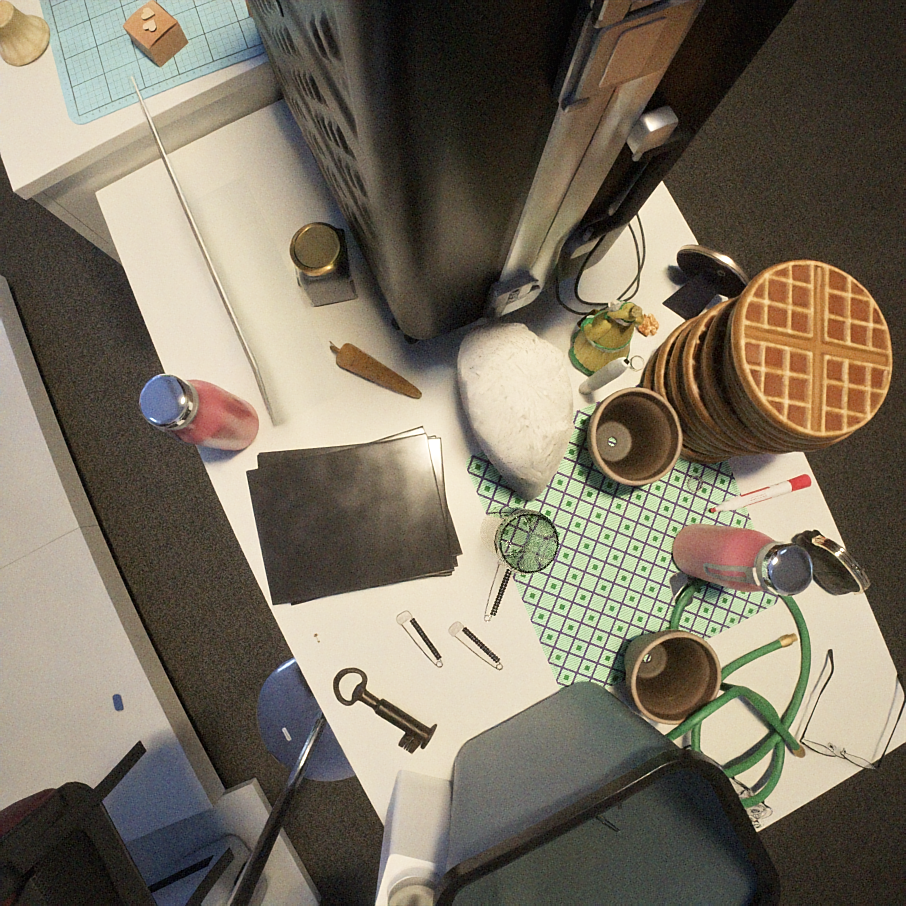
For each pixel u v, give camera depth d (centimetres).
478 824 51.0
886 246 169.3
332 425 75.2
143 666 144.7
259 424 75.2
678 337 68.2
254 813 153.3
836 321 49.9
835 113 172.0
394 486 69.7
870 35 173.9
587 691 67.3
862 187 170.5
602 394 75.5
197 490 164.5
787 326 49.5
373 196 36.7
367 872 158.0
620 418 73.4
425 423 75.3
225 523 164.0
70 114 69.3
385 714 70.8
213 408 59.2
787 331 49.4
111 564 153.1
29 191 70.5
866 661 73.4
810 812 158.9
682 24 22.1
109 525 163.8
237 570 163.2
